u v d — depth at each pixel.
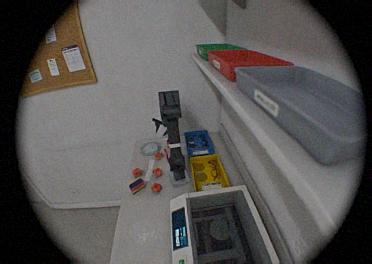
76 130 1.065
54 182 1.345
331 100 0.254
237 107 0.268
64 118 0.998
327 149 0.129
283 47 0.412
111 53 0.822
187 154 0.925
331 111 0.226
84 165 1.266
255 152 0.671
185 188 0.781
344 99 0.228
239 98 0.284
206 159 0.920
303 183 0.131
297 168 0.143
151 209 0.694
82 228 1.416
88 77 0.865
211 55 0.464
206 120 1.166
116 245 0.562
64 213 1.538
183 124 1.159
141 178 0.777
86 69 0.838
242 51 0.539
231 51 0.535
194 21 0.788
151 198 0.741
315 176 0.133
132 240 0.581
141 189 0.785
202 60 0.603
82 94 0.927
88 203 1.566
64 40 0.725
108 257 1.210
